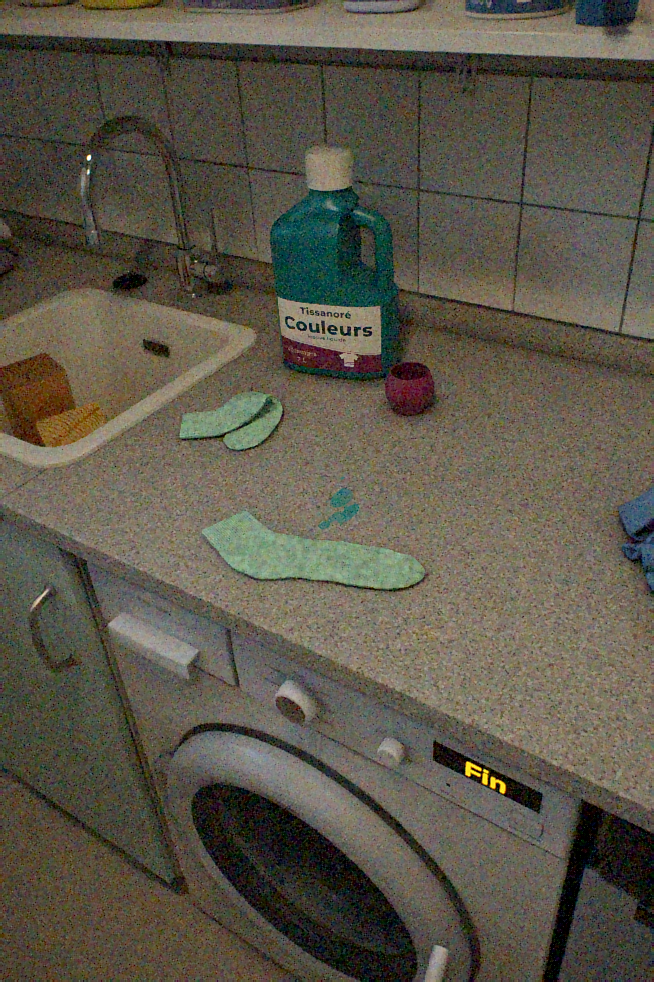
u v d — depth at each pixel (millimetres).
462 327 1200
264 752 927
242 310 1326
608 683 680
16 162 1578
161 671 1013
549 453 951
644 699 665
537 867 774
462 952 902
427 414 1036
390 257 1038
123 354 1418
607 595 762
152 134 1202
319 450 986
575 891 906
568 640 721
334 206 998
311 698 824
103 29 967
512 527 849
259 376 1144
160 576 821
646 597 757
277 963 1378
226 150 1281
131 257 1525
